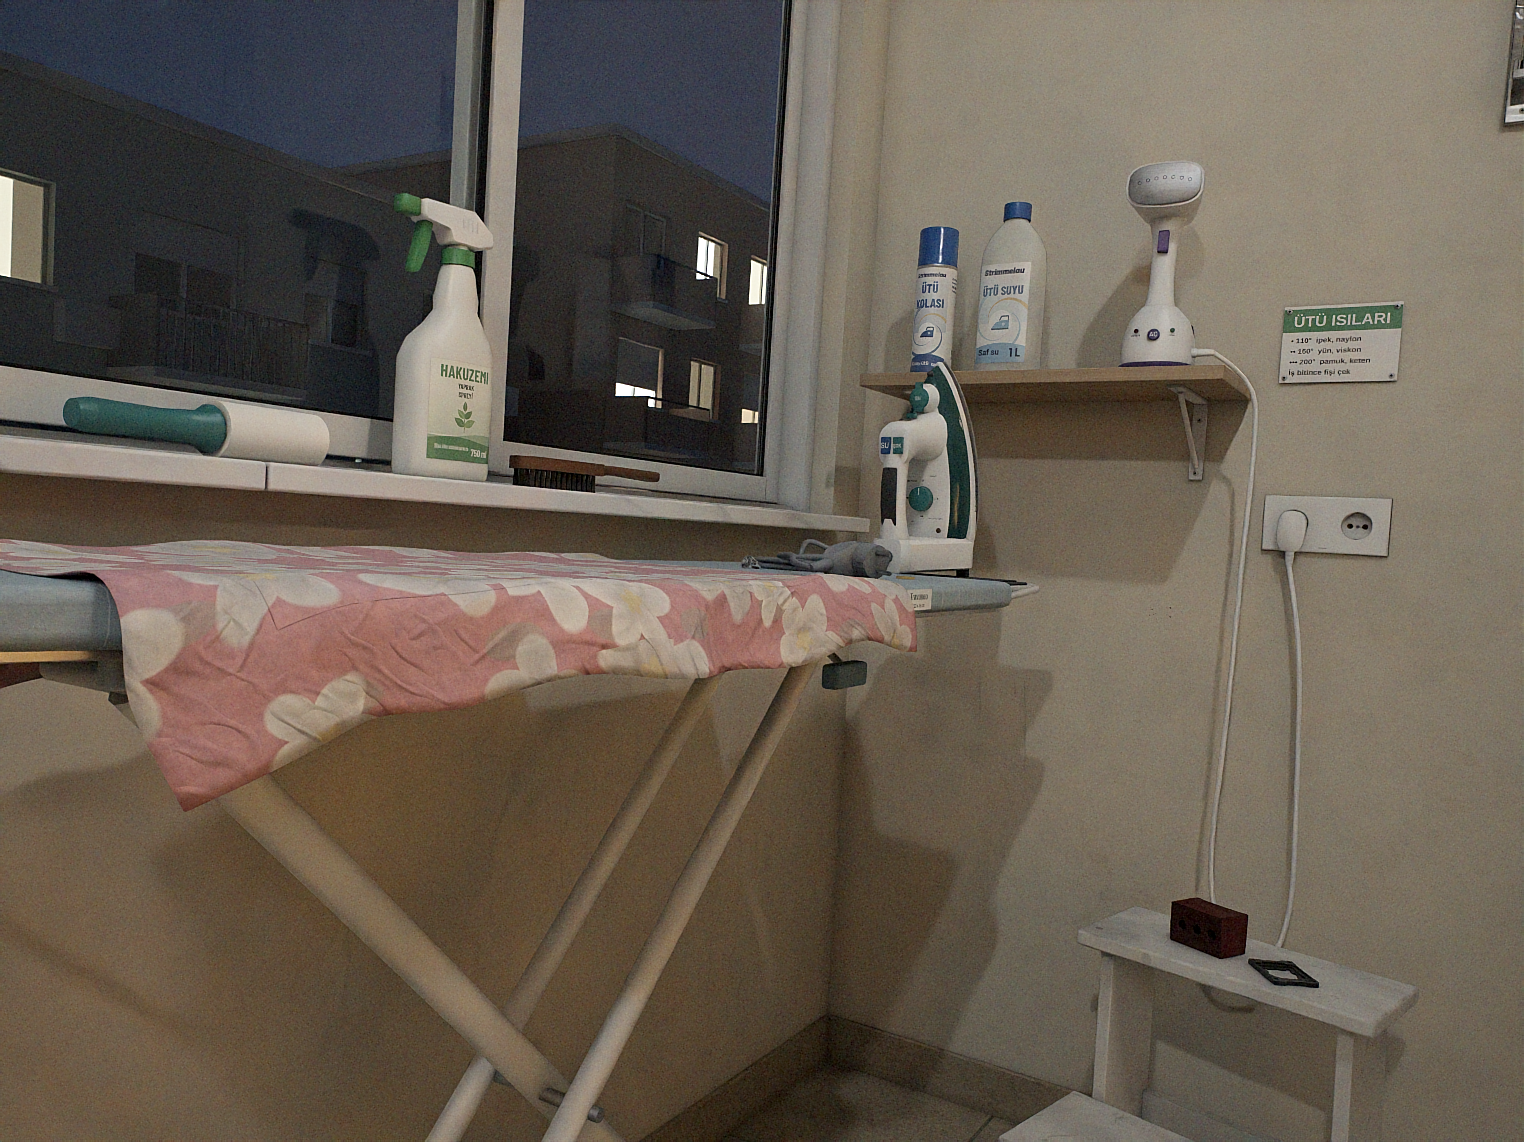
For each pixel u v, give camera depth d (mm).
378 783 1206
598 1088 959
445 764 1283
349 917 801
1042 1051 1912
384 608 600
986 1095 1952
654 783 1175
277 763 564
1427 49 1637
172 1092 1039
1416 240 1641
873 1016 2071
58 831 939
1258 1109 1743
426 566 871
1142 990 1614
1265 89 1744
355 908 798
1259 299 1745
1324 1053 1697
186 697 533
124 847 985
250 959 1094
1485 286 1599
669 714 1637
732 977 1830
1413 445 1641
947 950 1999
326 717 581
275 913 1113
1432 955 1627
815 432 2024
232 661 546
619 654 719
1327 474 1696
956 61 1998
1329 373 1691
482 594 651
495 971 1374
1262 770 1739
